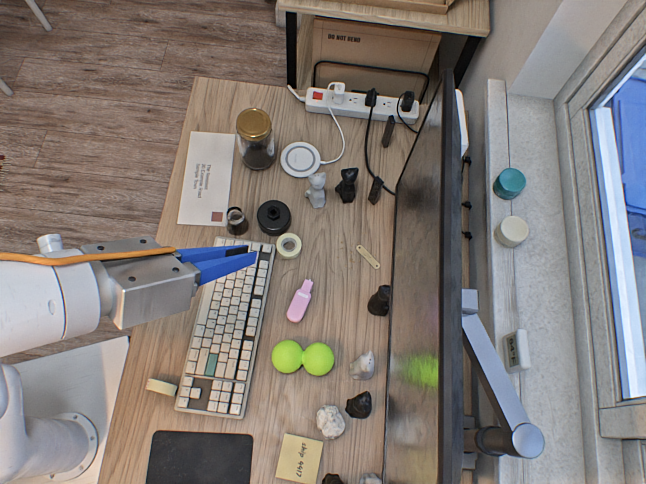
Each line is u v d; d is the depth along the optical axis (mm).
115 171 1925
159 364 964
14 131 1957
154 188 1911
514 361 782
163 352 973
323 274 1055
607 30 841
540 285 878
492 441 696
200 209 1087
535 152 980
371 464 927
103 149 1956
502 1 1118
